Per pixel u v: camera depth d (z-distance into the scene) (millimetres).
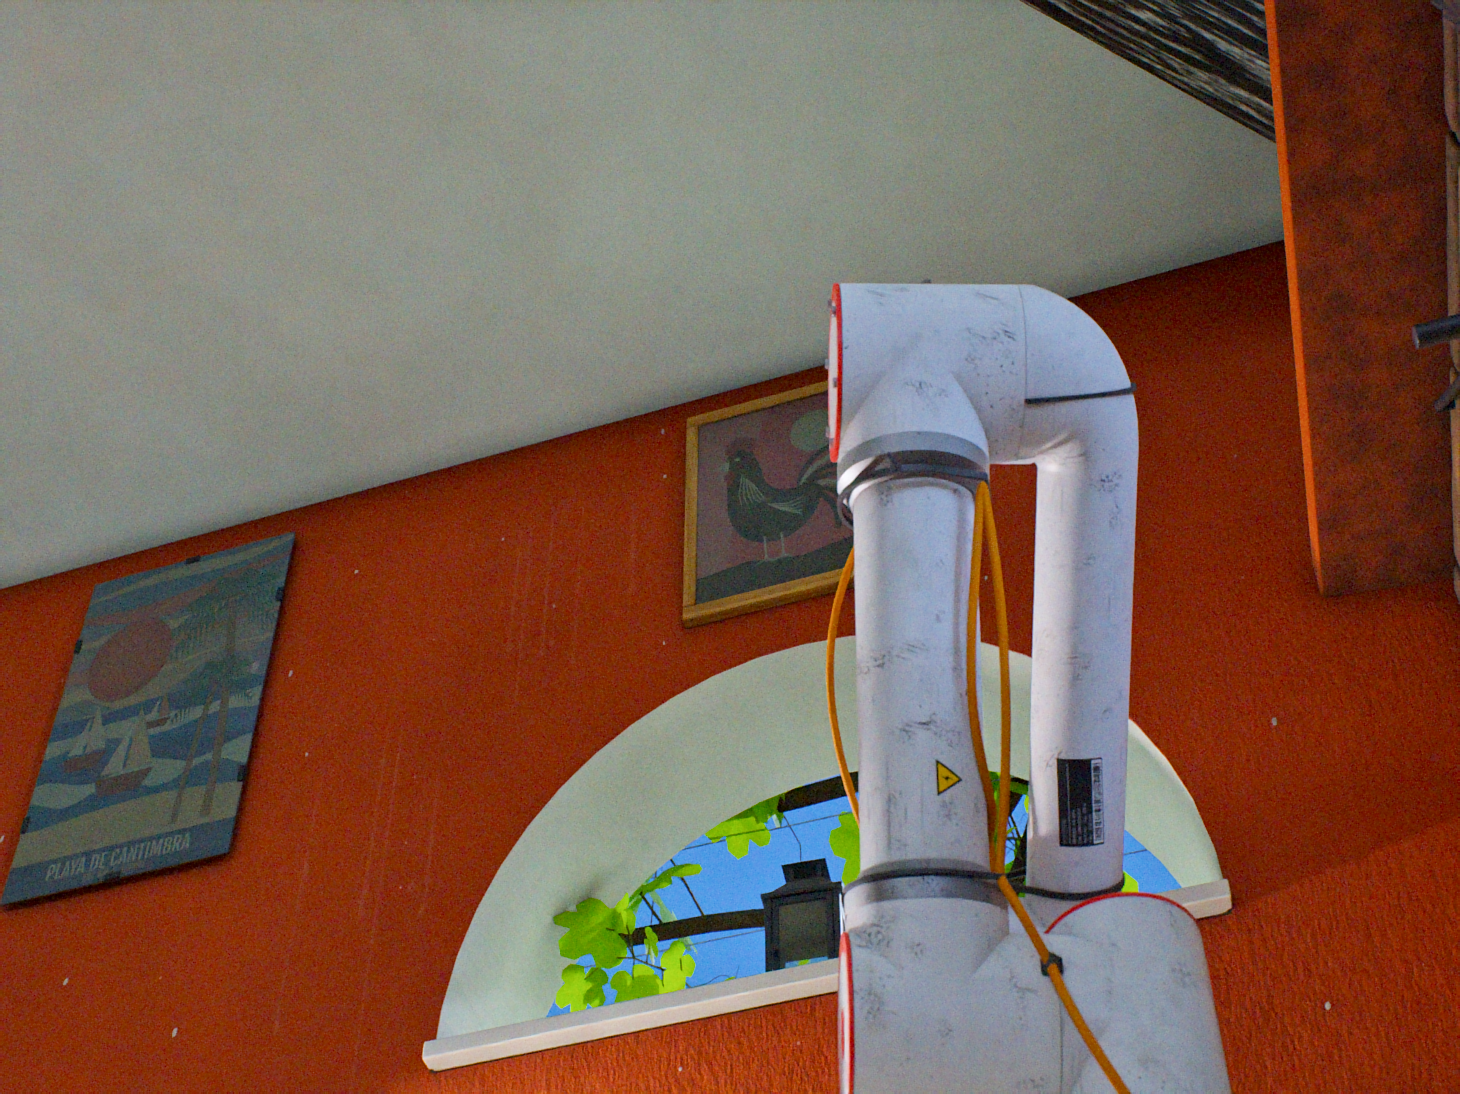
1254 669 2043
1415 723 1937
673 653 2331
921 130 2359
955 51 2290
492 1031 2028
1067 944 1234
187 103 2339
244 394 2624
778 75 2312
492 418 2649
